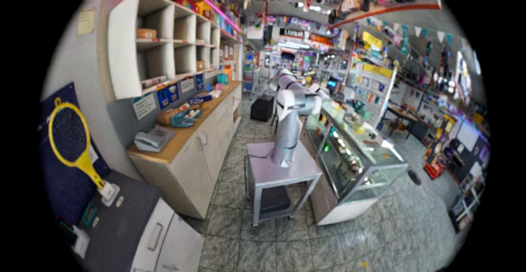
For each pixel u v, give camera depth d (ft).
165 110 2.805
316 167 2.461
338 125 3.017
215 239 2.981
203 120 3.071
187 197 2.459
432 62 3.757
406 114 8.306
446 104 5.047
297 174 2.288
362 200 2.607
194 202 2.706
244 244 2.983
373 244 2.537
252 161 2.495
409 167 5.835
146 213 1.017
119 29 0.693
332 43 14.032
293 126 2.005
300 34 13.819
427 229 1.802
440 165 3.650
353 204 2.598
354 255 2.413
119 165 1.544
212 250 2.669
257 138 7.670
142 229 0.857
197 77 4.576
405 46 3.376
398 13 2.291
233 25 6.372
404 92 13.072
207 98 4.097
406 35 2.952
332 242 2.970
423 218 2.427
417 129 10.411
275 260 2.612
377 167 1.792
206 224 3.340
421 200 3.353
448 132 2.244
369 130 7.961
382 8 1.490
